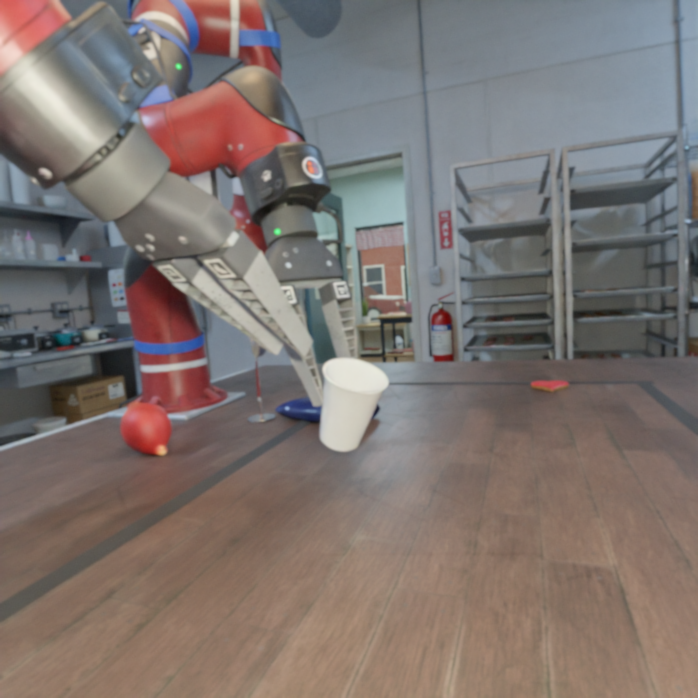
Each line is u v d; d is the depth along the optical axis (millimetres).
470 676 244
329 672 254
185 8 715
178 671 262
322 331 4012
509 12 2806
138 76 265
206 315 3876
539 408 765
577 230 2853
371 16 3110
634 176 2699
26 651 282
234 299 391
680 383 855
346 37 3192
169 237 304
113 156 260
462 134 3014
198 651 277
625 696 221
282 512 459
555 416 712
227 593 334
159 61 553
